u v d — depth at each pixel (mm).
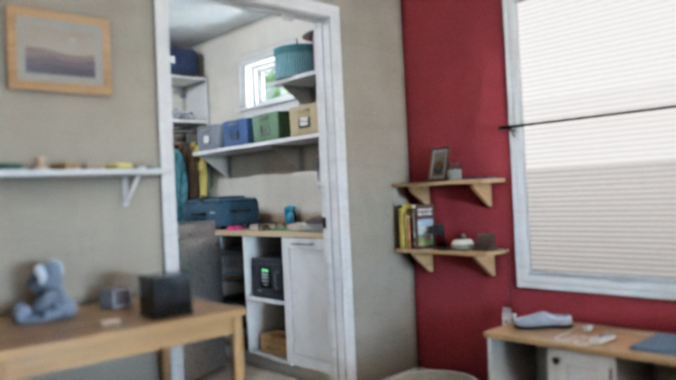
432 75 3508
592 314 2864
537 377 3049
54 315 2001
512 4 3111
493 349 2812
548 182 3025
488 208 3262
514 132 3123
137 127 2532
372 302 3407
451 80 3413
